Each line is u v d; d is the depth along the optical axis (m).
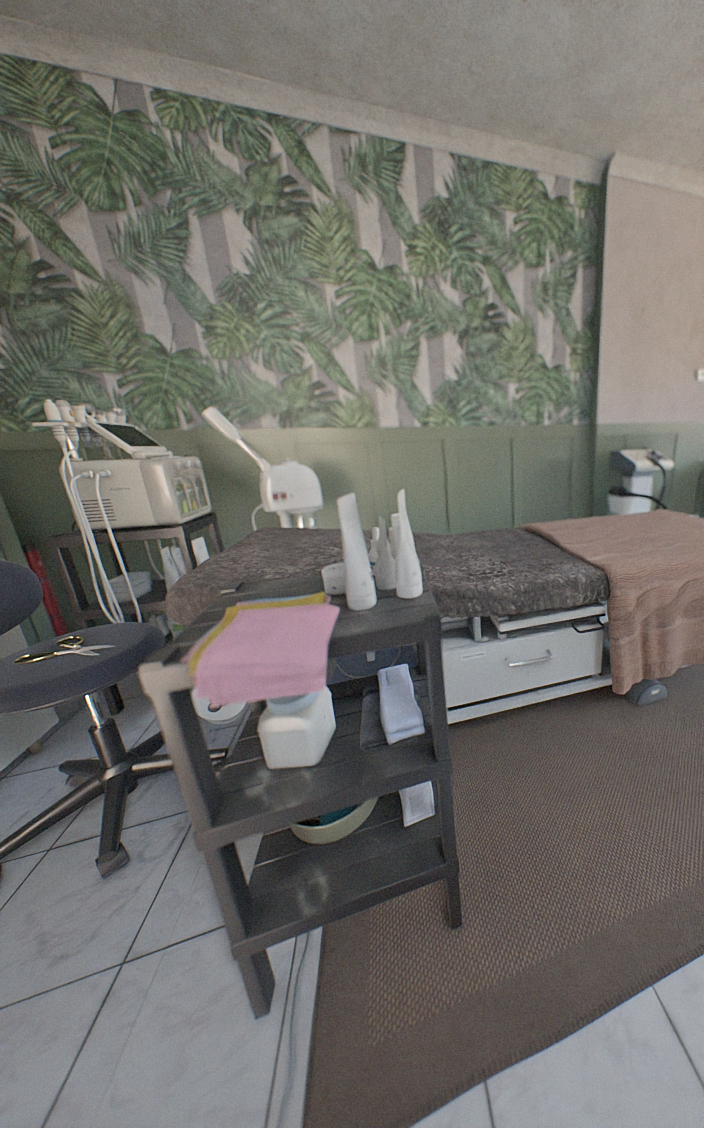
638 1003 0.639
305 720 0.599
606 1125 0.526
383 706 0.700
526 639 1.073
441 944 0.716
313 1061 0.585
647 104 1.768
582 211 2.216
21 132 1.458
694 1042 0.596
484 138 1.920
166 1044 0.609
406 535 0.604
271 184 1.735
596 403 2.481
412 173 1.900
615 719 1.279
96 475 1.167
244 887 0.595
